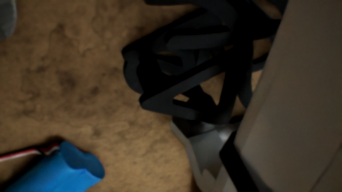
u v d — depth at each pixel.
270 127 0.124
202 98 0.184
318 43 0.101
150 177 0.264
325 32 0.098
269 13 0.184
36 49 0.155
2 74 0.157
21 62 0.157
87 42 0.162
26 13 0.140
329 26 0.096
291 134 0.116
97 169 0.215
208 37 0.135
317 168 0.110
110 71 0.179
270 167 0.127
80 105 0.189
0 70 0.155
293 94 0.113
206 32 0.134
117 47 0.170
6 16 0.131
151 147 0.237
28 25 0.144
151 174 0.261
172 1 0.156
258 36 0.143
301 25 0.104
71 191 0.212
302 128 0.112
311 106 0.108
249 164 0.136
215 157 0.184
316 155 0.109
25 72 0.161
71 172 0.197
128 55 0.171
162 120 0.220
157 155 0.246
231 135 0.148
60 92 0.178
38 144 0.200
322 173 0.109
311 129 0.109
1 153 0.195
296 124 0.114
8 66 0.155
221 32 0.135
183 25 0.168
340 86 0.097
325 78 0.101
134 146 0.230
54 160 0.194
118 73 0.182
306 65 0.106
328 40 0.097
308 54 0.105
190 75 0.148
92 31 0.158
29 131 0.190
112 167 0.240
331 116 0.102
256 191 0.130
